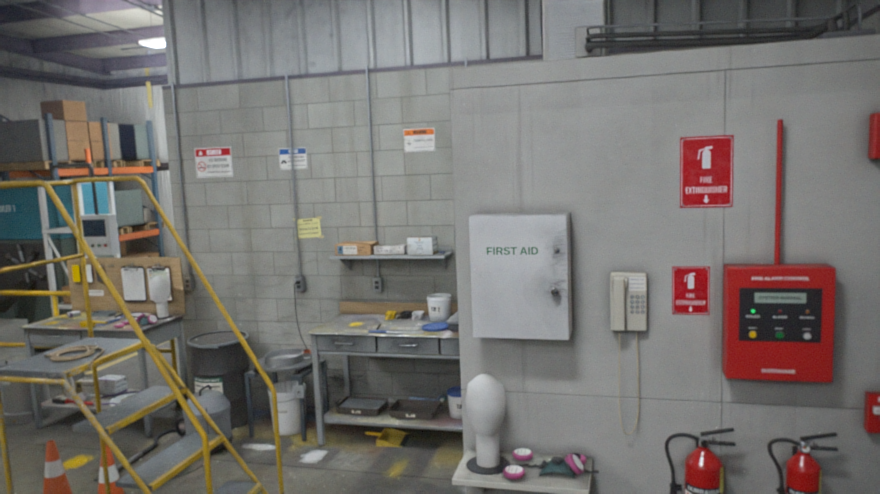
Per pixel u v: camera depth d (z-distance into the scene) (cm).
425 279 552.4
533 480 252.0
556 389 269.3
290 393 543.9
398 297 560.6
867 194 231.7
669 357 256.2
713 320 250.3
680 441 259.3
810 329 233.4
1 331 759.9
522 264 250.8
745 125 238.7
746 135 239.0
